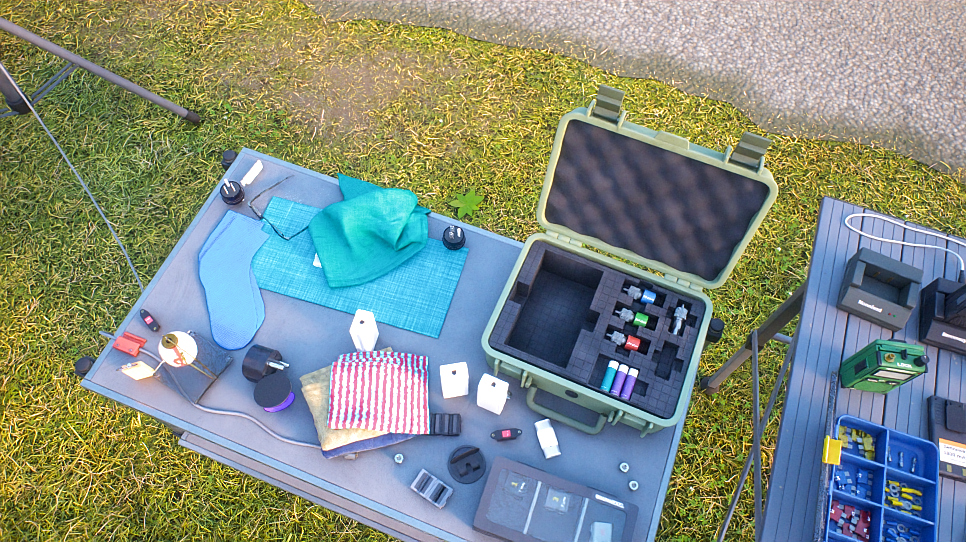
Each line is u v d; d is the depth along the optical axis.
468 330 1.106
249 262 1.148
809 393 0.941
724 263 1.004
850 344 0.976
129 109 2.066
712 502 1.559
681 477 1.583
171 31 2.221
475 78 2.148
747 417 1.654
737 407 1.667
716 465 1.602
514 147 2.024
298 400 1.047
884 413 0.931
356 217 1.146
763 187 0.903
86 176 1.941
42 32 2.210
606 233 1.060
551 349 1.076
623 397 0.969
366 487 0.989
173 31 2.221
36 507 1.535
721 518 1.547
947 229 1.914
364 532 1.521
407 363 1.061
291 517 1.533
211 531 1.510
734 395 1.676
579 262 1.072
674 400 0.970
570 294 1.121
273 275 1.143
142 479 1.556
